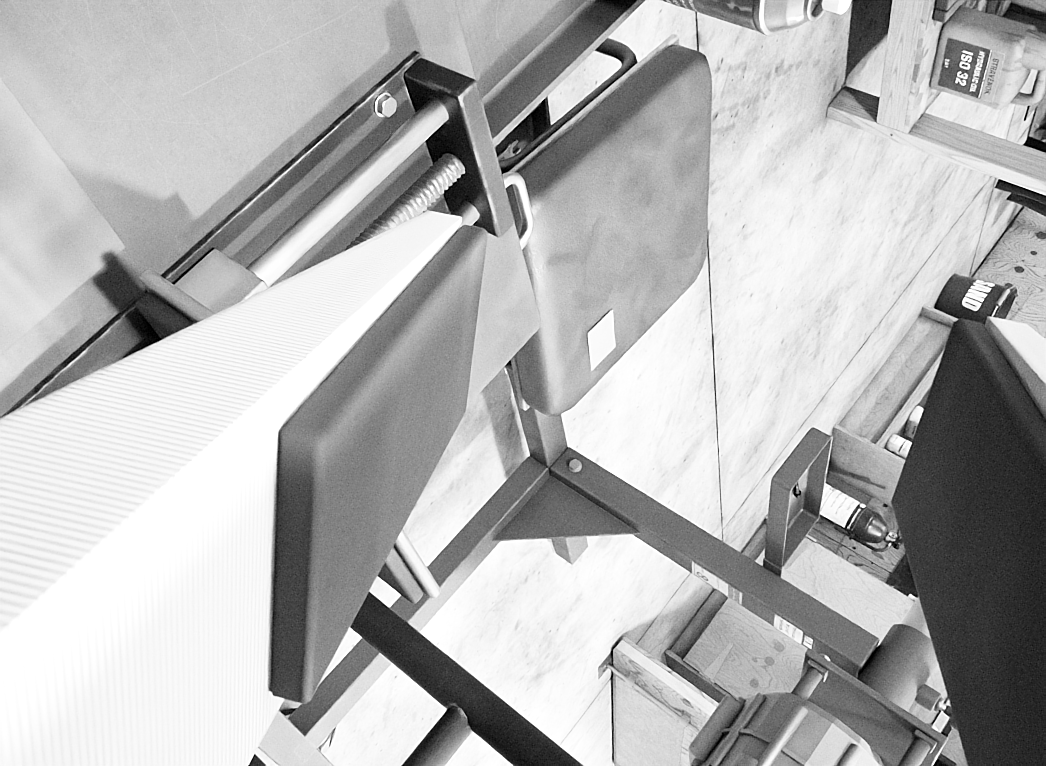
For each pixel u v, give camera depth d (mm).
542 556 2493
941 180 3716
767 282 2818
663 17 1801
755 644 3704
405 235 62
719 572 1696
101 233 497
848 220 3110
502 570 2352
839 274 3292
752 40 2097
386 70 594
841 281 3344
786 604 1645
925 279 4236
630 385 2426
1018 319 4735
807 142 2575
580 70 1683
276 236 581
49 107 449
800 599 1646
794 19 659
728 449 3243
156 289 462
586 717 3398
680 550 1732
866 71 2660
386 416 50
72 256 491
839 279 3317
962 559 55
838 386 3946
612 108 1111
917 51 2269
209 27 491
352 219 623
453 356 65
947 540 58
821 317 3357
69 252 489
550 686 2978
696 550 1727
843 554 4265
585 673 3174
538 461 1889
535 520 1843
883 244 3521
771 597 1656
